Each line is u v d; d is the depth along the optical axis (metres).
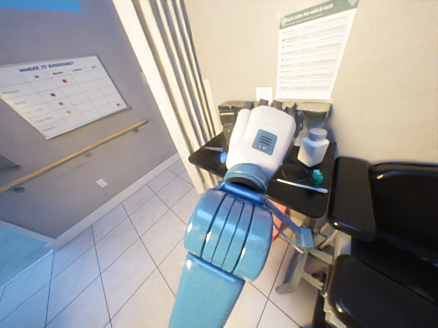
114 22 1.158
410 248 0.509
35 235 1.125
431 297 0.310
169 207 1.511
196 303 0.122
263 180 0.158
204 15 0.522
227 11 0.463
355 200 0.323
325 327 0.509
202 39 0.598
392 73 0.313
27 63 0.852
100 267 1.079
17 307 0.915
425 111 0.313
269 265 0.900
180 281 0.128
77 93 1.113
